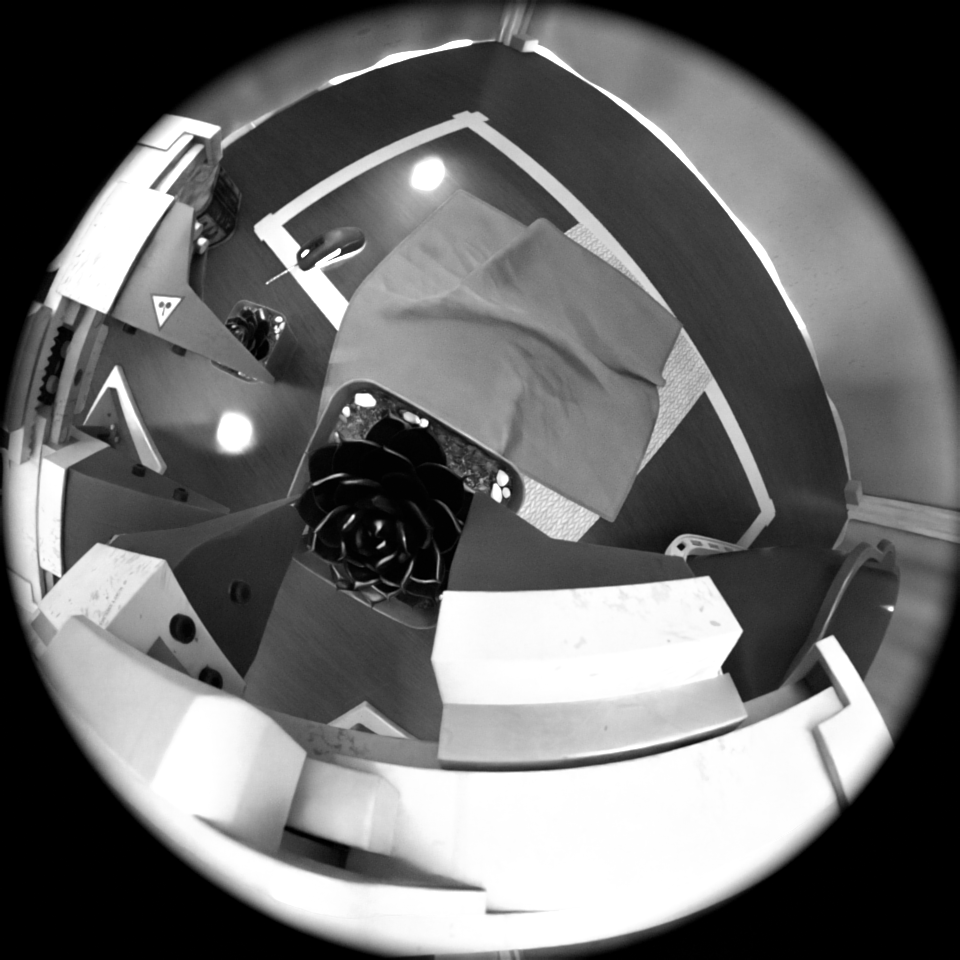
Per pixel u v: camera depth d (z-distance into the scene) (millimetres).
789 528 439
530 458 358
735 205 355
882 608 200
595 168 339
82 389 65
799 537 447
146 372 285
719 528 410
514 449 352
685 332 377
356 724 349
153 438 296
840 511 470
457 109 302
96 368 262
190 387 300
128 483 68
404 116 294
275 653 343
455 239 328
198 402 304
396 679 366
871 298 241
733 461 404
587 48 237
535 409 354
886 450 352
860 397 363
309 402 326
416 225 321
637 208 353
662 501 391
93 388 265
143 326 56
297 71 195
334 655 354
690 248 369
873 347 285
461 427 346
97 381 265
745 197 325
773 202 290
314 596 345
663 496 391
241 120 232
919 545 271
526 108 314
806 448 432
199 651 51
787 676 154
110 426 257
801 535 447
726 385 393
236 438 317
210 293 291
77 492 51
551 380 354
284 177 284
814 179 190
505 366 345
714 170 329
